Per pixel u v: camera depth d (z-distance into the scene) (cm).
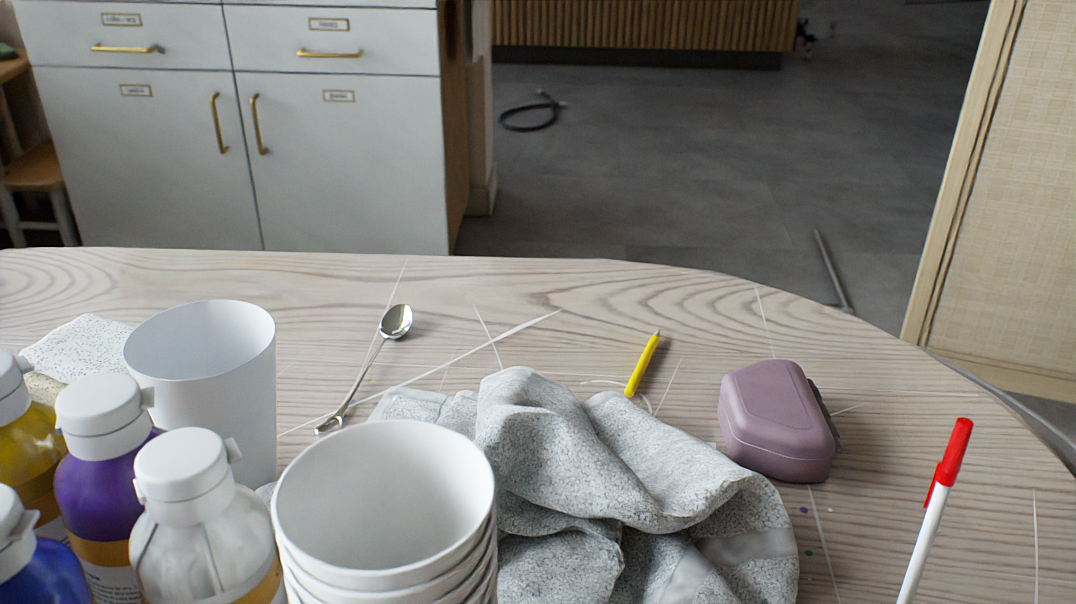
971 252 164.9
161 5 188.1
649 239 245.5
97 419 34.3
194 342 52.4
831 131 318.9
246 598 34.0
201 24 189.8
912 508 53.1
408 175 205.7
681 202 266.3
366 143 202.1
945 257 166.6
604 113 332.8
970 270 166.6
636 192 272.2
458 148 226.6
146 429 36.4
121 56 194.4
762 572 46.8
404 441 34.0
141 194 212.0
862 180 281.7
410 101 196.3
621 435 56.3
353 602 28.4
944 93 357.1
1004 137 153.1
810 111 337.0
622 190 273.3
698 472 48.1
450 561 28.7
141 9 188.7
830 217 258.6
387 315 69.2
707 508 45.7
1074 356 167.9
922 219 258.0
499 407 48.1
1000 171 156.1
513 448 46.3
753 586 46.4
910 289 223.6
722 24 368.7
